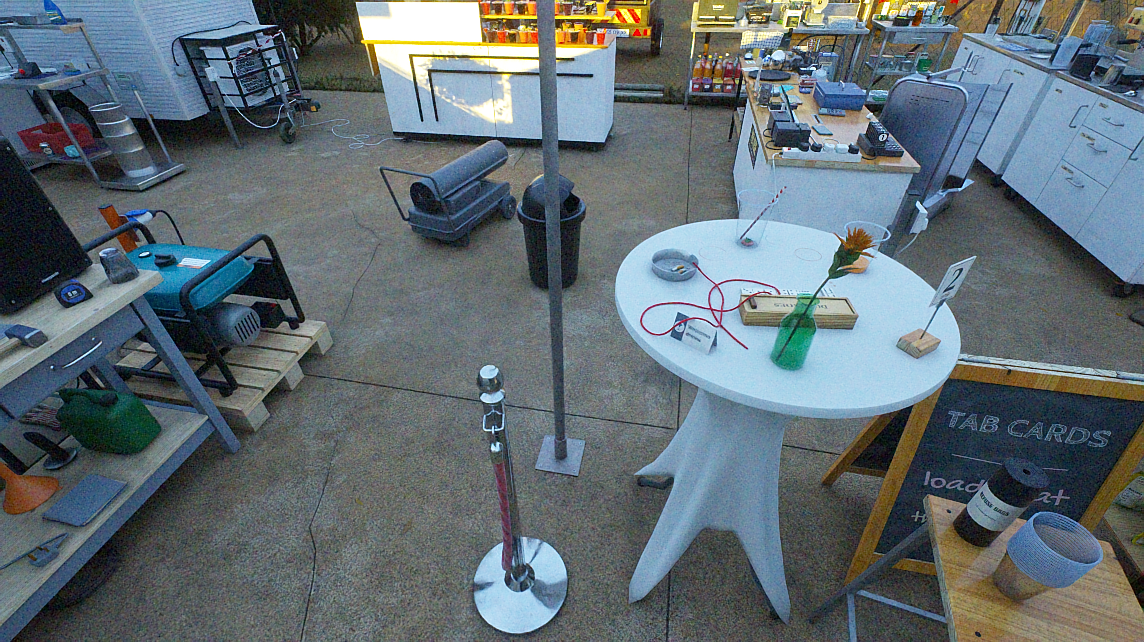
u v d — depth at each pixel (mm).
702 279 1161
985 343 2606
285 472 2050
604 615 1604
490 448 1133
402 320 2842
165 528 1865
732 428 1259
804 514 1867
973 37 4531
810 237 1308
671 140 5168
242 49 4951
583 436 2171
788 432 2170
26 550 1548
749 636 1550
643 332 1012
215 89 4837
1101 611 897
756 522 1413
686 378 932
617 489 1963
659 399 2334
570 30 4393
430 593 1666
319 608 1634
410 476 2026
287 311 2928
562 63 4481
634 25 7977
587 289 3056
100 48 4642
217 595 1672
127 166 4332
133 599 1666
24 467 1903
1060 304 2859
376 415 2285
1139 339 2611
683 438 1519
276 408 2329
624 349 2615
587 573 1709
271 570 1735
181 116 4900
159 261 2086
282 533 1841
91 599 1668
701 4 5480
